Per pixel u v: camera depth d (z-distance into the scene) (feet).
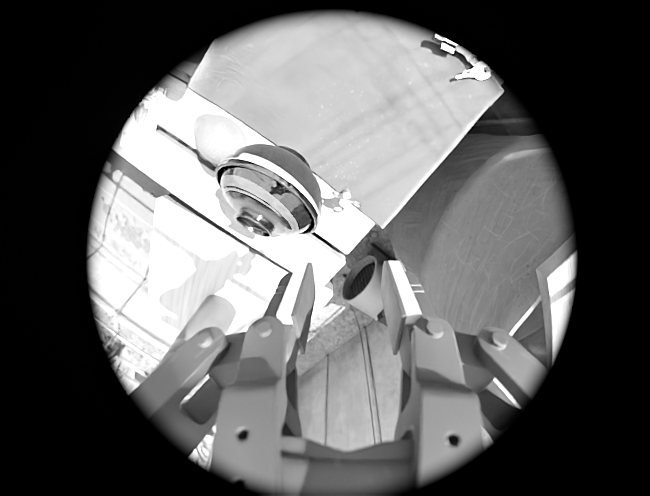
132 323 3.287
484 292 0.745
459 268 0.931
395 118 0.728
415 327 0.178
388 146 0.786
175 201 1.190
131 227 3.453
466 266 0.881
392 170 0.834
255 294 1.461
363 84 0.667
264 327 0.184
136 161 0.791
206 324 1.229
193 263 1.336
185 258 1.316
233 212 0.944
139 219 3.376
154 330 3.567
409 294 0.224
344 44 0.588
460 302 0.898
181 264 1.343
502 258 0.685
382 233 3.510
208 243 1.254
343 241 1.016
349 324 4.660
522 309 0.532
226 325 1.382
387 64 0.622
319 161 0.825
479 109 0.674
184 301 1.532
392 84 0.661
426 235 1.301
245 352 0.164
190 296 1.499
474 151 1.149
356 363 4.544
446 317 1.041
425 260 1.255
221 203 0.921
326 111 0.724
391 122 0.737
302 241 1.019
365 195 0.893
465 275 0.881
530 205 0.621
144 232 3.526
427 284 1.276
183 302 1.539
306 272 0.279
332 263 1.081
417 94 0.674
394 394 3.195
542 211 0.564
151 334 3.462
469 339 0.175
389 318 0.261
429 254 1.218
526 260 0.580
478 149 1.130
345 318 4.560
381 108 0.712
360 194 0.892
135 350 3.893
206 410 0.166
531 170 0.674
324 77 0.657
